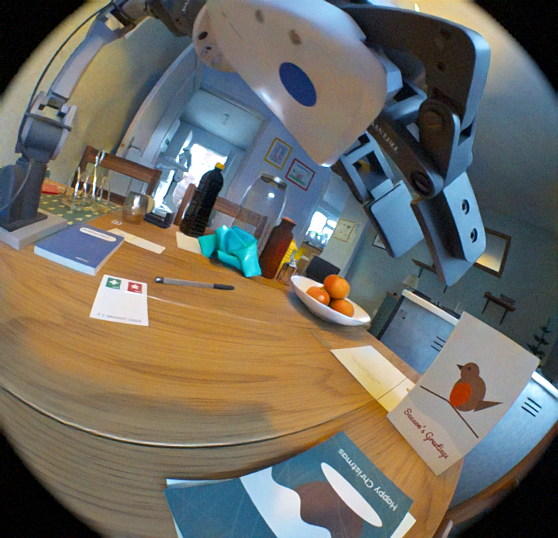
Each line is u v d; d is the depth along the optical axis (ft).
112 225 1.025
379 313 6.743
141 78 1.917
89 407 0.168
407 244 0.332
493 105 1.280
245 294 1.133
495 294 3.858
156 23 0.871
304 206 7.959
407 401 0.469
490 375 0.257
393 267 8.156
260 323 0.879
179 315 0.633
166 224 1.601
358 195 0.353
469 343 0.369
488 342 0.309
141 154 3.547
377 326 6.646
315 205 8.116
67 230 0.547
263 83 0.215
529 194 2.055
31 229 0.325
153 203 1.566
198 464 0.201
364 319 1.351
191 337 0.560
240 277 1.395
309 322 1.158
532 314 2.260
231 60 0.211
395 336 1.832
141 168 1.936
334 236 12.668
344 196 14.679
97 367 0.259
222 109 8.012
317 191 7.959
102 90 1.199
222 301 0.910
